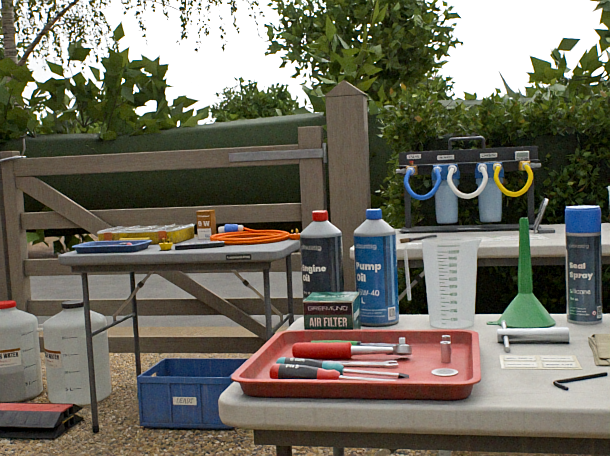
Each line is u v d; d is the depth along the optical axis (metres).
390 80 48.472
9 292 4.076
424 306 3.760
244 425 1.116
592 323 1.490
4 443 3.162
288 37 48.434
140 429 3.252
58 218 3.981
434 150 3.726
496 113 3.481
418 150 3.755
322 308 1.437
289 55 46.478
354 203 3.627
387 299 1.552
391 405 1.072
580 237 1.479
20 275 4.030
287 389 1.115
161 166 3.816
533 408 1.033
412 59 46.581
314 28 48.480
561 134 3.561
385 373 1.185
